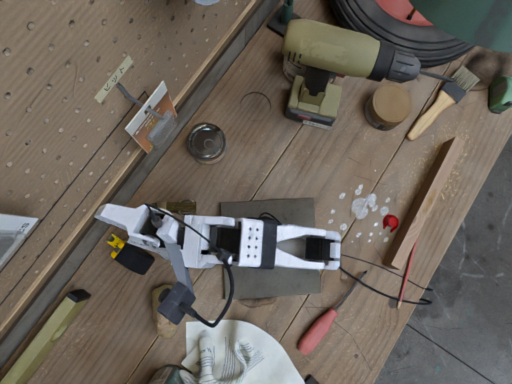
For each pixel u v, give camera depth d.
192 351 0.624
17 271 0.409
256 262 0.380
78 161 0.386
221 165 0.694
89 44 0.297
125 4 0.307
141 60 0.378
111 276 0.647
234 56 0.728
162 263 0.656
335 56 0.487
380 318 0.662
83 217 0.476
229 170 0.693
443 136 0.731
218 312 0.648
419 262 0.684
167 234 0.388
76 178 0.403
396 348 1.465
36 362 0.590
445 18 0.226
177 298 0.349
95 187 0.456
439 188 0.664
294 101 0.656
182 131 0.701
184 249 0.386
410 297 0.672
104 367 0.621
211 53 0.527
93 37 0.296
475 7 0.214
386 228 0.692
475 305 1.514
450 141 0.696
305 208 0.673
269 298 0.656
